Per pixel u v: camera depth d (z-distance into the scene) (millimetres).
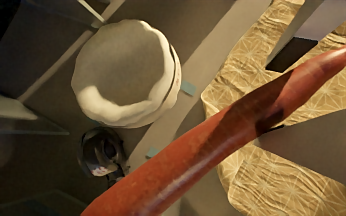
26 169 358
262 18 292
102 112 215
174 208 272
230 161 253
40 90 389
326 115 56
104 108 218
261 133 98
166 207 97
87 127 341
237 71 286
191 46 317
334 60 98
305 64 101
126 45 237
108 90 234
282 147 76
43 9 429
